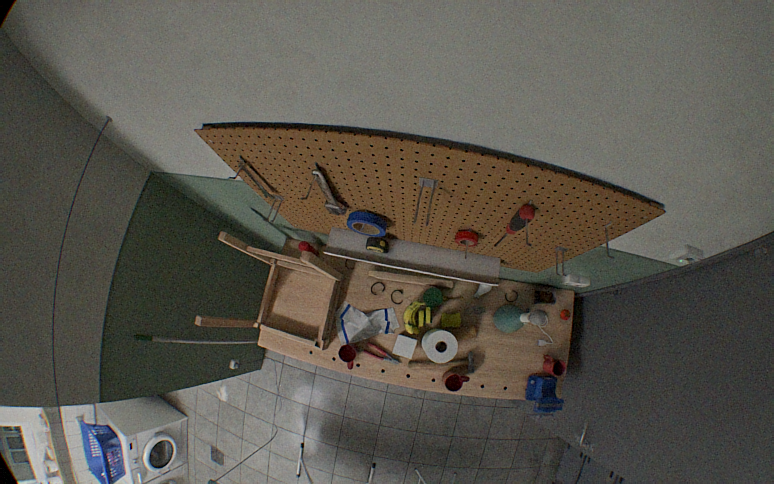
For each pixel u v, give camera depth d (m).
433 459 1.630
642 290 0.836
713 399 0.317
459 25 0.204
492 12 0.181
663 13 0.100
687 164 0.249
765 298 0.235
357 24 0.219
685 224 0.386
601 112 0.249
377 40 0.238
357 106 0.350
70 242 0.383
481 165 0.397
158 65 0.250
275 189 0.652
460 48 0.231
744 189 0.205
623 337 0.878
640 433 0.555
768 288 0.230
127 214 0.638
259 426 1.678
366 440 1.685
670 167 0.274
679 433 0.384
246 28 0.218
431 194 0.481
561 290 1.211
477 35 0.211
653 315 0.732
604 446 0.701
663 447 0.417
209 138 0.436
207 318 0.766
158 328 0.832
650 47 0.141
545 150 0.352
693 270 0.570
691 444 0.312
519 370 1.093
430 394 1.811
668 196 0.335
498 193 0.466
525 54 0.216
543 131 0.317
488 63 0.241
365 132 0.408
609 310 1.035
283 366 1.862
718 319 0.409
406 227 0.745
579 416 0.962
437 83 0.287
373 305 1.198
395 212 0.655
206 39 0.224
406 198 0.567
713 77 0.116
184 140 0.489
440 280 1.200
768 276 0.236
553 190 0.409
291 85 0.319
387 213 0.672
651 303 0.762
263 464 1.554
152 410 1.364
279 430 1.680
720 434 0.225
